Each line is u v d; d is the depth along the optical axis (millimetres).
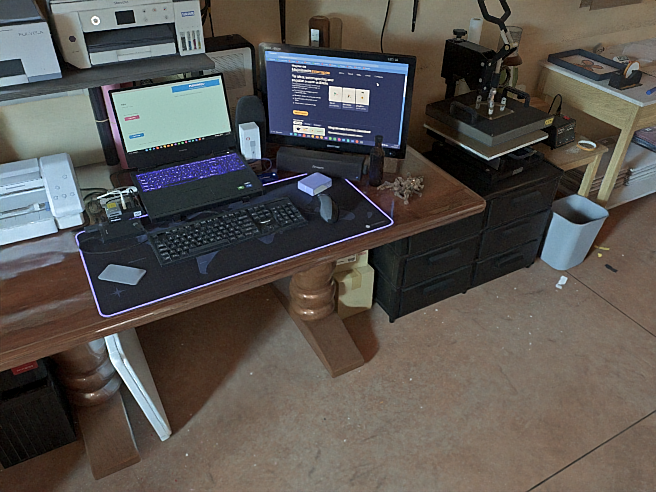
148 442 1887
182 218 1643
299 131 1935
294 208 1659
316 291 2137
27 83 1378
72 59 1430
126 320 1315
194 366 2159
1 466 1804
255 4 1933
